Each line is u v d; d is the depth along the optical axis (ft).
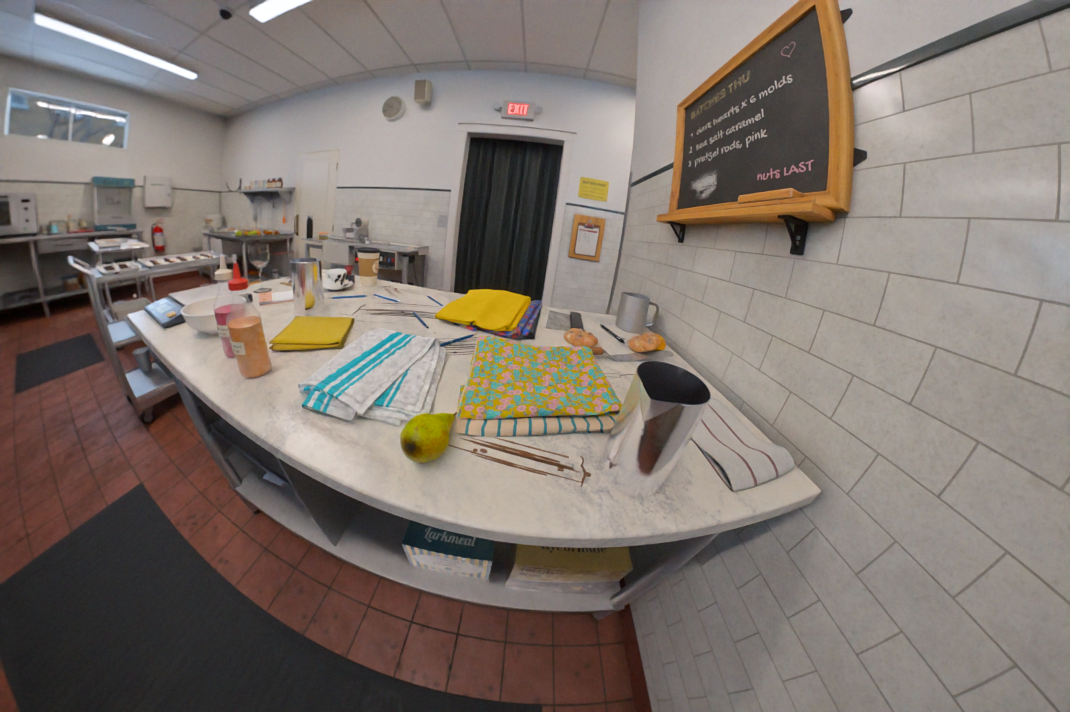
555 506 0.597
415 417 0.728
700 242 1.817
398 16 3.897
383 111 6.646
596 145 6.592
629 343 1.915
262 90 5.831
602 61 5.177
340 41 4.422
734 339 1.289
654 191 2.785
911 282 0.315
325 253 6.290
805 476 0.521
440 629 1.021
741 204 1.129
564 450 0.847
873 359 0.426
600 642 0.949
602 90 6.197
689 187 1.984
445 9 3.808
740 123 1.250
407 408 0.892
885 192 0.404
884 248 0.424
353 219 7.658
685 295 1.969
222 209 8.202
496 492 0.634
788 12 0.595
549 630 1.094
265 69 4.716
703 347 1.598
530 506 0.593
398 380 1.055
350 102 6.793
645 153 3.078
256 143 7.341
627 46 4.373
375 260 2.654
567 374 1.370
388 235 7.664
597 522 0.537
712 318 1.556
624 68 5.242
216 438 1.220
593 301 7.537
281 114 7.004
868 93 0.381
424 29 4.447
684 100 1.910
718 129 1.506
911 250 0.317
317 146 7.207
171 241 5.804
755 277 1.180
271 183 7.049
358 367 1.021
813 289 0.766
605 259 7.250
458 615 1.176
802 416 0.681
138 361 1.607
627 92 6.128
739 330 1.259
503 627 1.112
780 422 0.791
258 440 0.562
